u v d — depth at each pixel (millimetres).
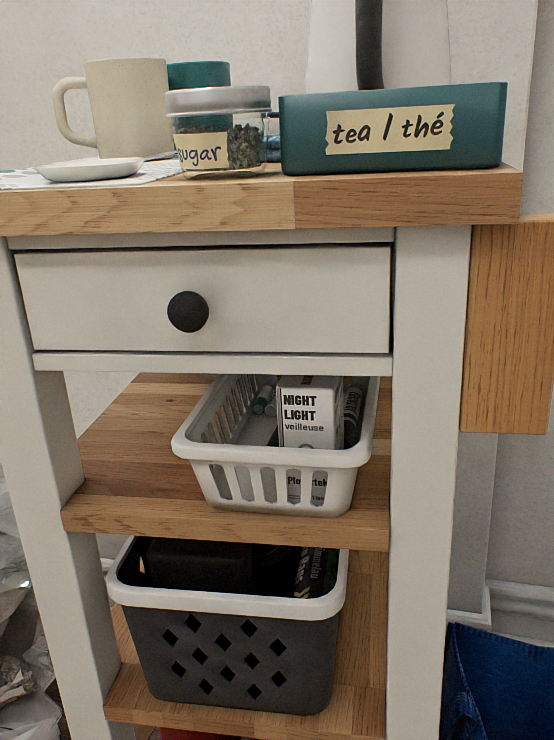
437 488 477
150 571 649
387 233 414
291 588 767
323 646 568
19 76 906
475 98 378
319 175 413
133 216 416
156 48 840
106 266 457
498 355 430
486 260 407
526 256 402
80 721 654
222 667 594
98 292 466
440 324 428
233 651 582
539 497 1039
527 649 784
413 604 523
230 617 562
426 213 384
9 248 464
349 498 509
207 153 407
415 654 543
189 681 612
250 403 695
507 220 378
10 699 998
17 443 528
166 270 451
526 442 1009
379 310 436
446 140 390
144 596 560
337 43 595
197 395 752
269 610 543
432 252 410
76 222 424
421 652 541
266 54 807
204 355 472
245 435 645
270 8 785
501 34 731
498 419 448
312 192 391
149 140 623
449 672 789
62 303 475
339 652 677
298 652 569
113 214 418
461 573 1030
